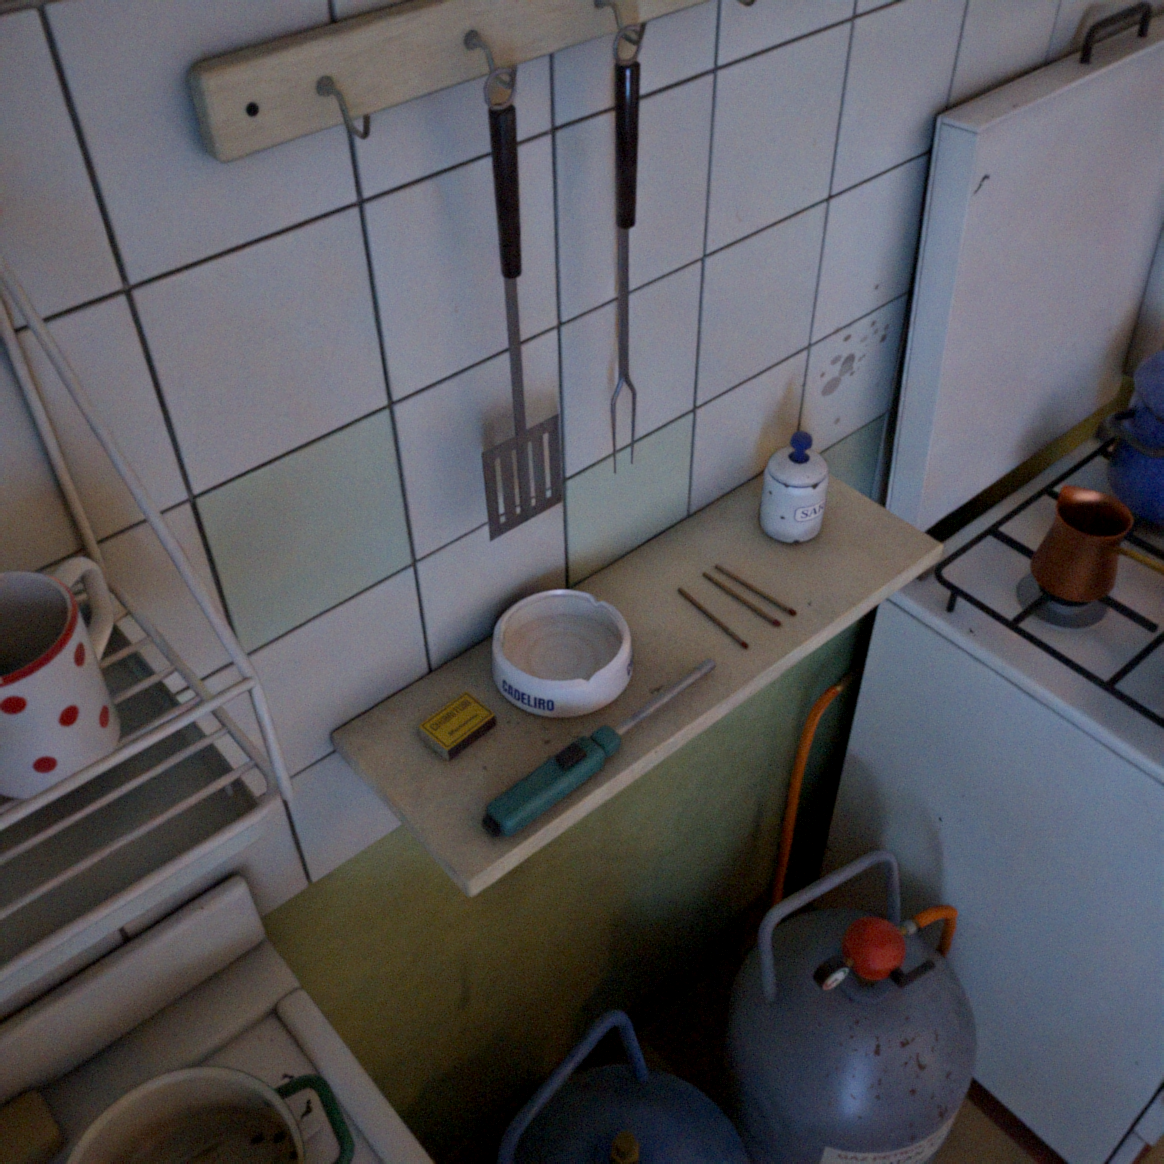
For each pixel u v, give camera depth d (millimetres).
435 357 856
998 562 1459
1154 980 1391
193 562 810
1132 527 1442
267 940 1063
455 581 1003
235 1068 991
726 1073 1566
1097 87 1235
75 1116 953
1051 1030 1589
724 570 1123
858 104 1022
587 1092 1374
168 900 976
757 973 1502
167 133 645
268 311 745
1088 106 1242
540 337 917
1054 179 1266
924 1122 1397
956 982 1498
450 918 1320
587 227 887
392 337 821
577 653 1045
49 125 603
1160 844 1285
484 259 838
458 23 704
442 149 766
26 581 619
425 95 719
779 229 1041
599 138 849
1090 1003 1500
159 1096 913
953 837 1558
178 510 779
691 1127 1336
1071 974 1502
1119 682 1321
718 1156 1330
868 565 1131
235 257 710
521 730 995
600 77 821
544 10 738
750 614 1087
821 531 1166
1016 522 1510
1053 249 1336
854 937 1371
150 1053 989
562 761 936
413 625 997
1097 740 1291
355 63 674
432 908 1283
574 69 802
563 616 1077
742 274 1040
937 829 1576
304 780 1010
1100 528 1370
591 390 989
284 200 712
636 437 1064
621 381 933
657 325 1001
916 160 1123
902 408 1286
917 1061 1396
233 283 718
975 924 1609
